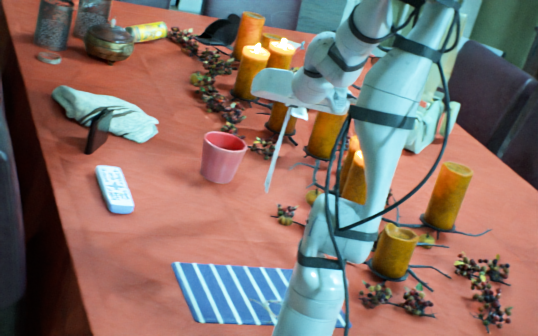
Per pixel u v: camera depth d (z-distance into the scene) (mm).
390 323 1852
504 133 3183
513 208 2612
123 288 1714
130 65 2874
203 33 3340
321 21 7510
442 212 2251
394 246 1948
